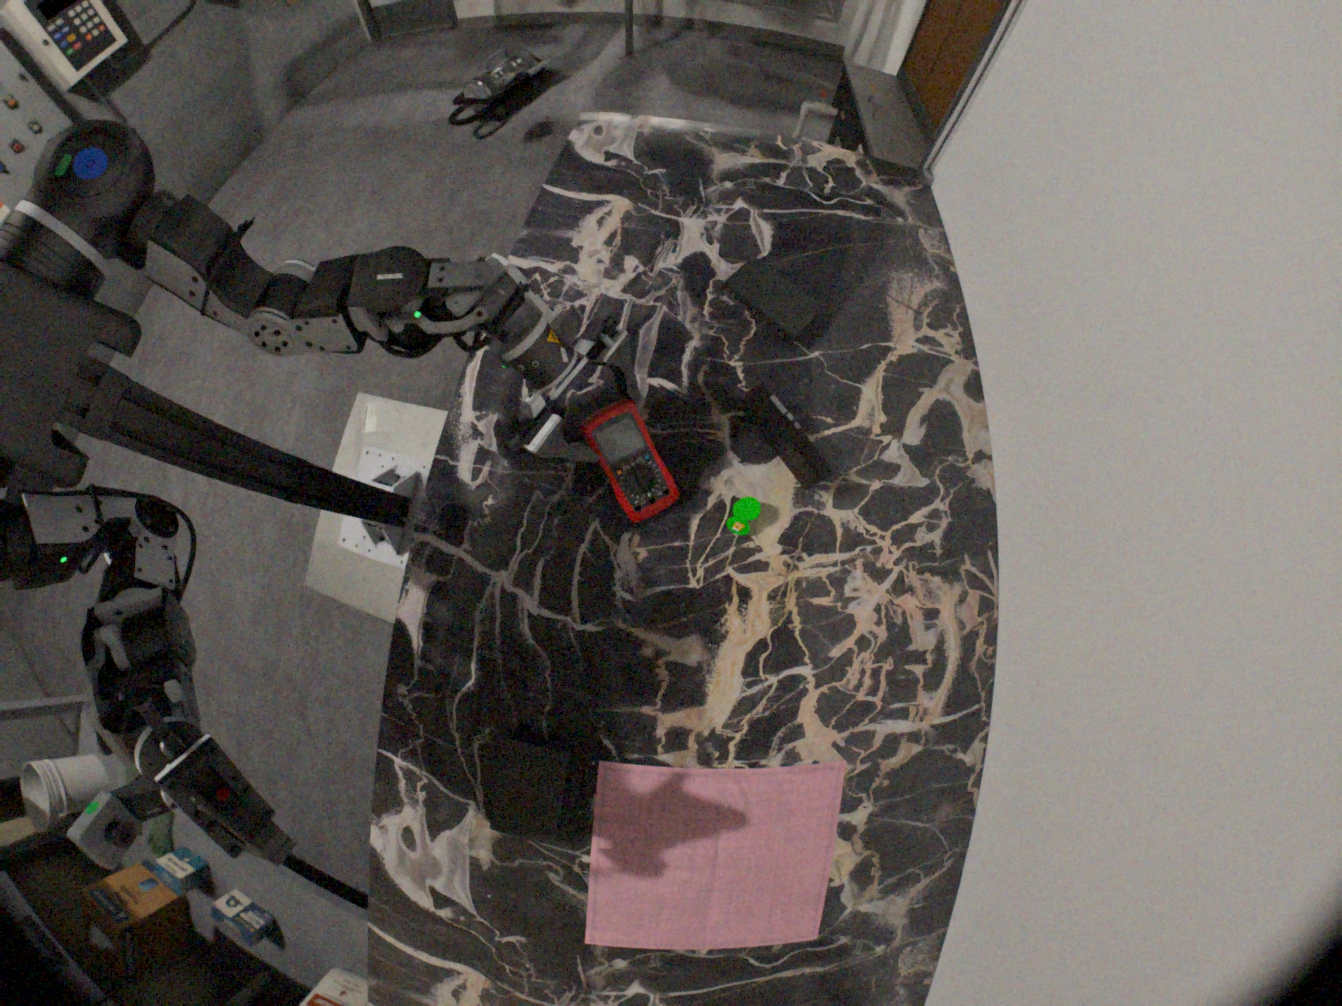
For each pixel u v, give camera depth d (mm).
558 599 436
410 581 420
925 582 466
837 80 2474
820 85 2402
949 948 175
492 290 341
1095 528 328
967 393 600
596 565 459
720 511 500
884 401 583
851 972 181
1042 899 139
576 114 2033
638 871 274
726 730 376
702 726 377
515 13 2590
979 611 445
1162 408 270
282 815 522
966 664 410
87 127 106
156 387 1118
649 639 423
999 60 549
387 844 241
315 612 899
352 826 579
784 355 606
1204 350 225
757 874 276
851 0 2272
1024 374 508
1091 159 376
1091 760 202
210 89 1410
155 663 132
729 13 2534
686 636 428
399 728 328
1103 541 311
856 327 638
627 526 483
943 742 359
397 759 307
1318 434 105
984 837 261
